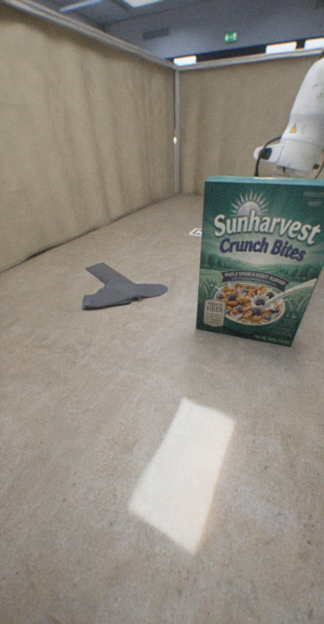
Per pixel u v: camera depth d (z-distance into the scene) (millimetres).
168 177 1616
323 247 367
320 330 534
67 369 457
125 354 485
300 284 411
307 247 374
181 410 386
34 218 864
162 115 1356
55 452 338
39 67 734
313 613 223
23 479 312
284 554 254
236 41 6871
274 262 403
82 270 784
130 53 1033
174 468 320
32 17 688
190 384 426
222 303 482
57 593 235
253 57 1160
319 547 258
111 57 968
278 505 287
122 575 244
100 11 7172
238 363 462
